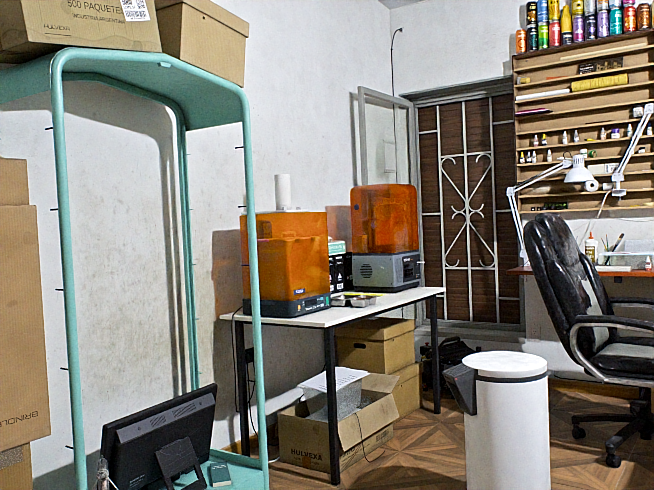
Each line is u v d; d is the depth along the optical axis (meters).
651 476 2.558
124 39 1.948
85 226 2.329
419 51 4.238
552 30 3.654
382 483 2.609
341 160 3.806
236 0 3.040
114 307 2.430
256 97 3.153
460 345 3.952
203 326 2.824
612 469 2.643
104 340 2.390
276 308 2.677
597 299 3.089
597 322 2.632
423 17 4.206
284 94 3.345
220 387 2.909
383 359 3.333
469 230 4.351
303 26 3.498
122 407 2.454
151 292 2.581
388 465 2.794
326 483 2.635
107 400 2.397
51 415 2.205
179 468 2.266
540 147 3.732
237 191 3.026
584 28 3.571
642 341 2.989
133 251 2.508
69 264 1.768
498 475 2.139
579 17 3.571
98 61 2.074
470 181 4.330
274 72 3.277
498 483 2.141
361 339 3.409
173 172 2.690
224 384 2.932
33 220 1.695
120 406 2.446
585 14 3.560
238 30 2.389
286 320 2.617
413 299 3.166
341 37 3.826
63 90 2.262
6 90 1.880
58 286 2.234
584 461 2.739
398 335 3.440
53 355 2.214
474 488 2.218
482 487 2.182
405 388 3.449
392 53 4.359
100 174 2.386
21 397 1.661
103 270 2.391
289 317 2.645
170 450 2.271
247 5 3.106
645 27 3.374
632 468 2.644
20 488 1.665
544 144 3.738
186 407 2.364
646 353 2.777
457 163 4.374
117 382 2.436
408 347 3.548
